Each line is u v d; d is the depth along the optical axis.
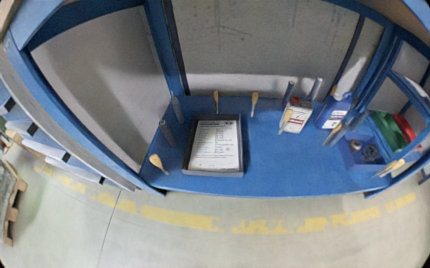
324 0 0.383
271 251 0.492
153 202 0.681
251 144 0.649
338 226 0.496
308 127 0.687
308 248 0.468
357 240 0.416
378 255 0.304
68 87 0.298
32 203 0.586
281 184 0.513
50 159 0.548
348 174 0.488
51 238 0.458
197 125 0.748
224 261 0.487
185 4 0.530
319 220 0.541
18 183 0.574
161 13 0.541
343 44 0.531
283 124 0.607
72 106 0.321
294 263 0.437
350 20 0.421
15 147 1.057
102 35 0.382
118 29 0.452
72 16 0.200
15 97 0.141
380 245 0.336
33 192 0.653
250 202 0.655
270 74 0.779
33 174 0.773
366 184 0.437
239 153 0.619
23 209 0.522
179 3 0.527
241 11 0.536
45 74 0.216
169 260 0.493
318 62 0.655
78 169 0.506
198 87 0.923
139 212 0.644
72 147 0.327
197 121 0.767
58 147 0.325
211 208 0.652
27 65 0.108
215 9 0.542
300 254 0.458
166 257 0.502
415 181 0.450
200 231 0.582
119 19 0.440
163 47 0.686
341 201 0.575
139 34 0.595
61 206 0.623
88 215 0.611
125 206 0.663
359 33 0.448
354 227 0.465
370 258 0.318
